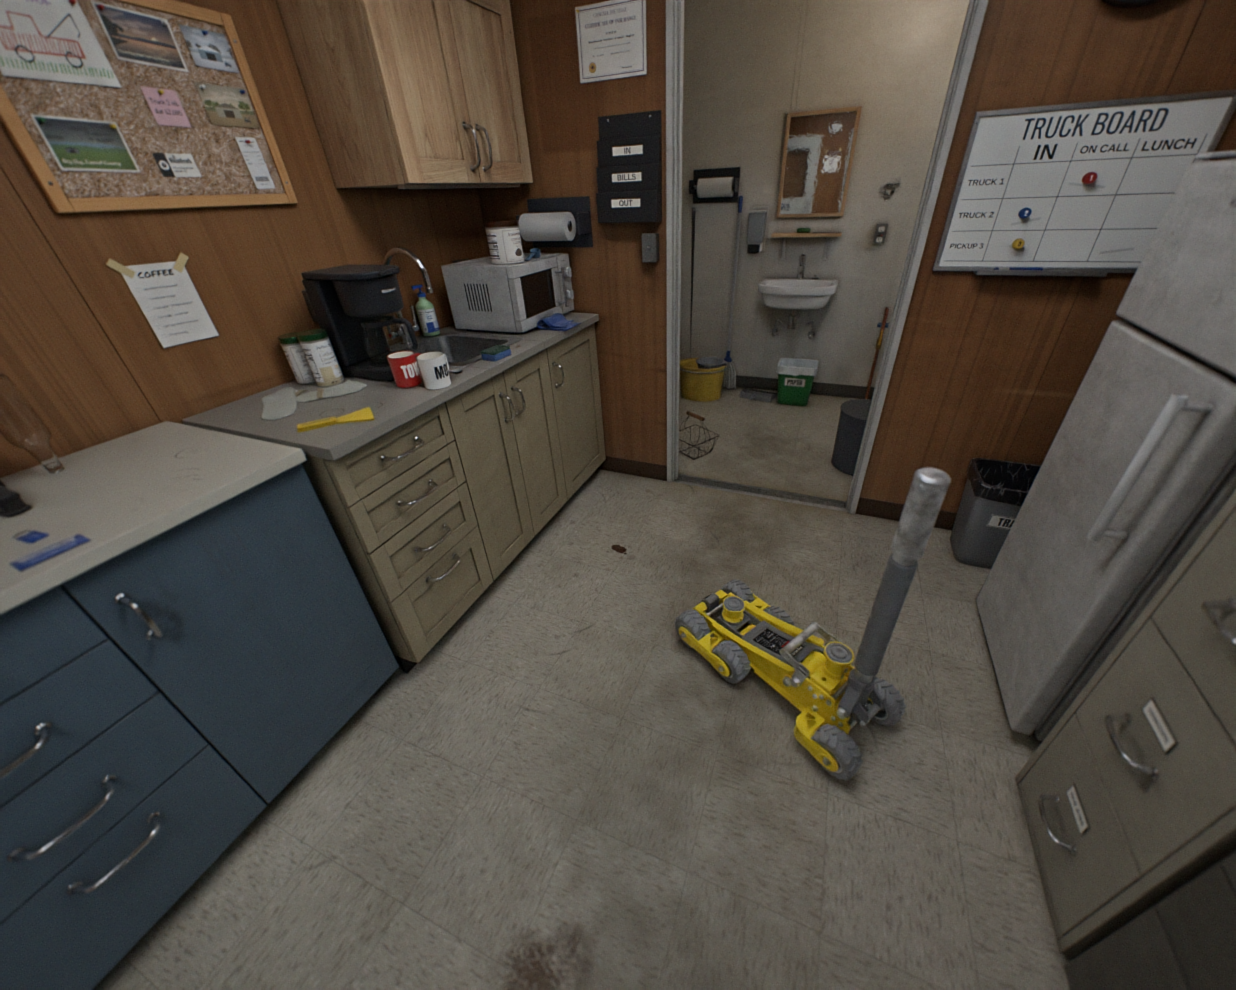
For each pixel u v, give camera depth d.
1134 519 1.013
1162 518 0.950
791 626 1.568
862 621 1.772
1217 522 0.811
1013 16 1.366
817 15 2.632
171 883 1.045
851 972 0.987
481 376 1.593
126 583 0.887
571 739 1.433
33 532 0.859
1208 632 0.790
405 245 1.921
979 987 0.961
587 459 2.535
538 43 1.841
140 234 1.200
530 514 2.084
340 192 1.644
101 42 1.078
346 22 1.335
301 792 1.334
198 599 1.000
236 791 1.143
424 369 1.428
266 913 1.108
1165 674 0.861
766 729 1.435
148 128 1.172
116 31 1.095
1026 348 1.751
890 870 1.130
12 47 0.968
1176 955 0.715
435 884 1.142
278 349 1.545
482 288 1.938
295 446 1.184
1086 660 1.176
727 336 3.721
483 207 2.267
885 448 2.131
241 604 1.081
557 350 2.056
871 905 1.077
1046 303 1.664
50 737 0.827
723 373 3.599
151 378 1.266
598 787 1.314
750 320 3.594
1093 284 1.594
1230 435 0.845
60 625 0.815
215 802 1.102
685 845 1.190
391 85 1.405
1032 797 1.195
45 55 1.008
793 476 2.671
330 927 1.082
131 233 1.184
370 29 1.322
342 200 1.655
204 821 1.087
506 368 1.710
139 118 1.154
